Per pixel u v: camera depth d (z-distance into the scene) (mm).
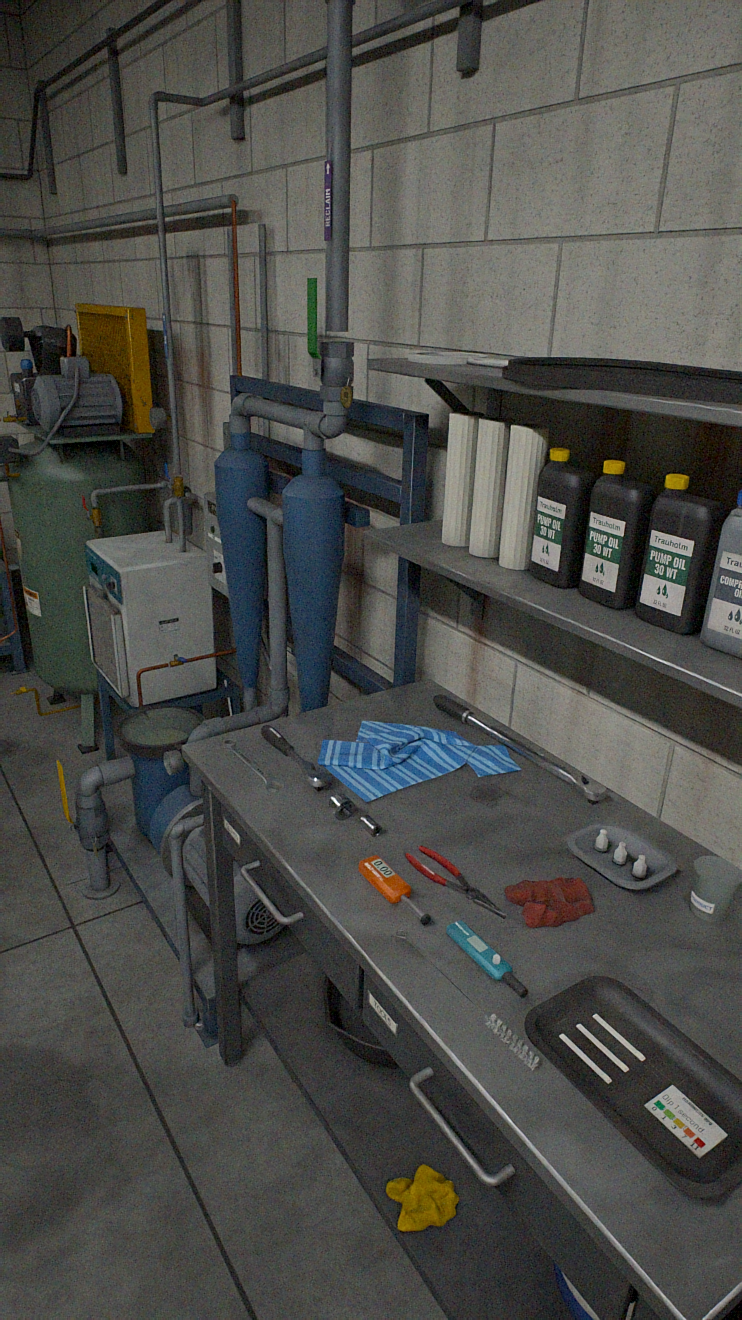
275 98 2131
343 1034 1766
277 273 2301
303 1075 1750
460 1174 1560
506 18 1460
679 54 1210
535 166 1472
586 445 1503
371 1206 1720
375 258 1915
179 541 2788
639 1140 899
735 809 1391
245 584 2362
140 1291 1565
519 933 1217
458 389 1764
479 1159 1052
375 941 1196
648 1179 882
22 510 3077
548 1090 978
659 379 1088
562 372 1182
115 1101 1929
